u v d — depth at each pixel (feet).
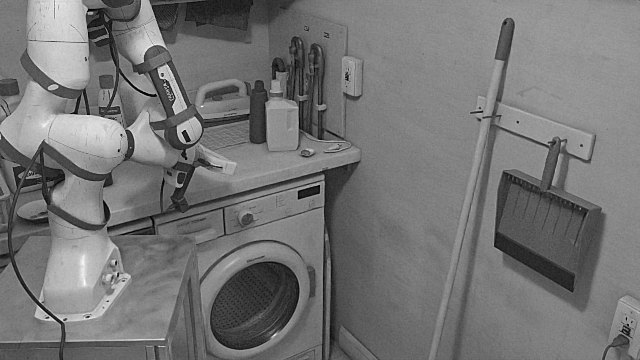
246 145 7.077
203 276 6.575
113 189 6.023
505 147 5.205
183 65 7.725
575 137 4.547
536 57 4.737
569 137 4.591
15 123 3.895
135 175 6.318
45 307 4.187
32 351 3.959
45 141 3.873
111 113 6.792
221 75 8.061
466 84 5.415
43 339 3.937
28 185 5.916
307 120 7.520
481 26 5.123
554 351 5.267
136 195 5.911
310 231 7.146
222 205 6.336
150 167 6.501
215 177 6.292
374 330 7.675
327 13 6.954
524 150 5.042
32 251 4.880
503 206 5.166
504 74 5.035
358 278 7.712
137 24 4.388
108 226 5.645
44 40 3.736
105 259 4.292
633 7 4.017
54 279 4.107
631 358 4.640
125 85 6.957
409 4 5.792
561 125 4.630
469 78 5.369
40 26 3.723
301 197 6.862
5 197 5.129
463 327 6.212
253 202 6.530
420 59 5.838
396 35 6.049
